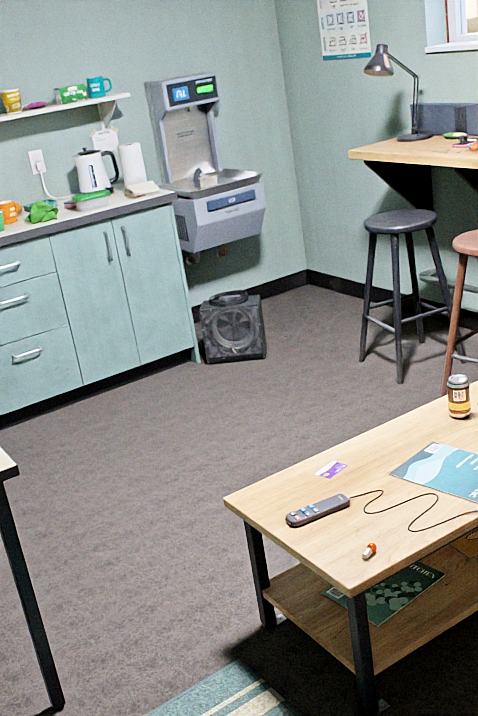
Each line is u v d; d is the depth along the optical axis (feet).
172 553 9.498
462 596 7.431
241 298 14.232
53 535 10.210
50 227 12.599
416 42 13.329
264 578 7.895
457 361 13.195
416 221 12.285
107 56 14.533
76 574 9.392
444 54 12.931
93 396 14.003
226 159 16.237
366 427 11.609
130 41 14.686
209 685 7.500
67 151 14.552
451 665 7.328
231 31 15.661
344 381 13.116
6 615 8.890
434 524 6.831
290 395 12.928
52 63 14.067
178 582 8.987
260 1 15.832
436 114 13.251
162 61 15.083
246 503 7.539
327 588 7.775
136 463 11.610
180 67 15.292
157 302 13.964
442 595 7.481
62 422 13.227
